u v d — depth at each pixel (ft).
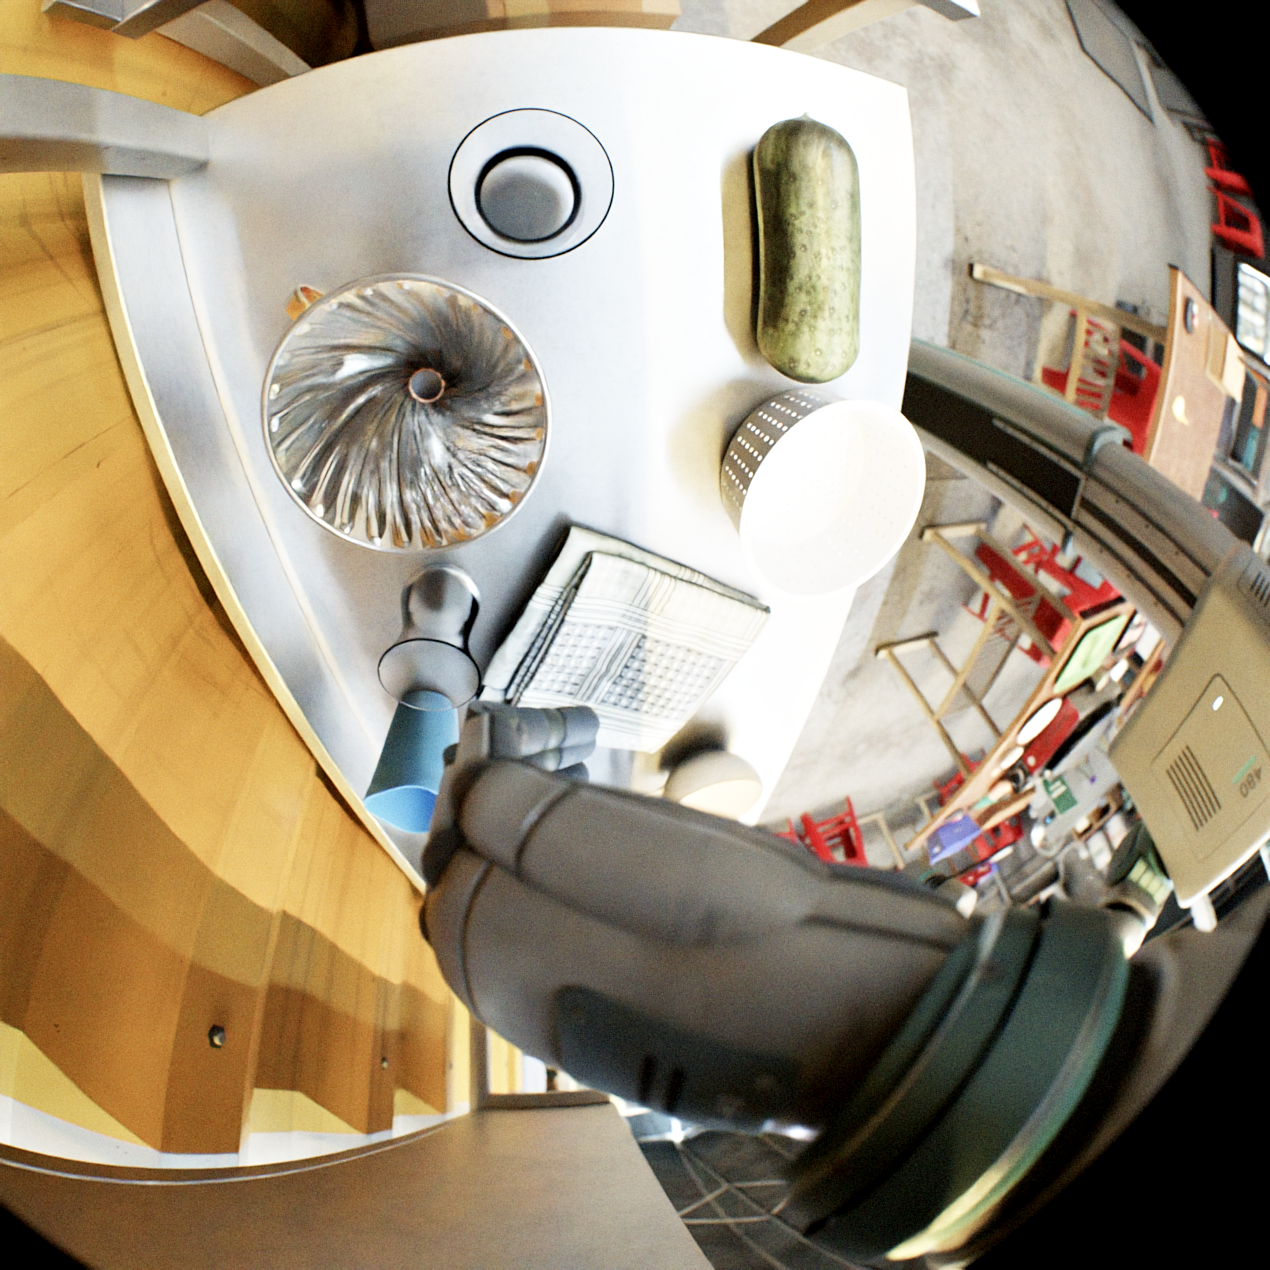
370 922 1.335
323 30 1.310
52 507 0.487
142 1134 0.229
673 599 1.046
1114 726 2.822
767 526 1.000
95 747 0.601
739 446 0.857
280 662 0.973
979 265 2.603
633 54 0.493
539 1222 0.233
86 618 0.633
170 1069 0.368
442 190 0.637
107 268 0.480
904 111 0.474
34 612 0.485
